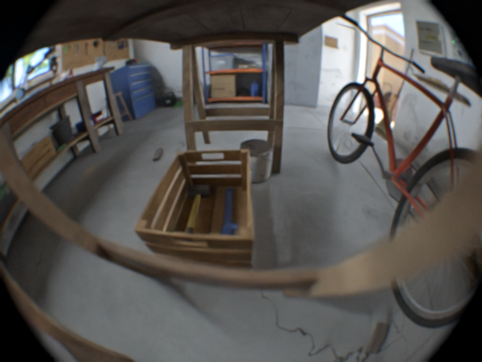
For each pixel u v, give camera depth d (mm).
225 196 711
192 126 769
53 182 855
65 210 603
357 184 766
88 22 94
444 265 226
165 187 514
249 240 331
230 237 330
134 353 191
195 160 665
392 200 644
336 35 1634
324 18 266
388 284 65
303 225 587
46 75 469
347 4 140
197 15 302
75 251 419
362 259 108
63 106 899
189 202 683
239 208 654
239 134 1290
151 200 421
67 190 761
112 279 379
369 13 952
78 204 657
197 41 579
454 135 140
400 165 398
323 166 908
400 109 1181
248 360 232
